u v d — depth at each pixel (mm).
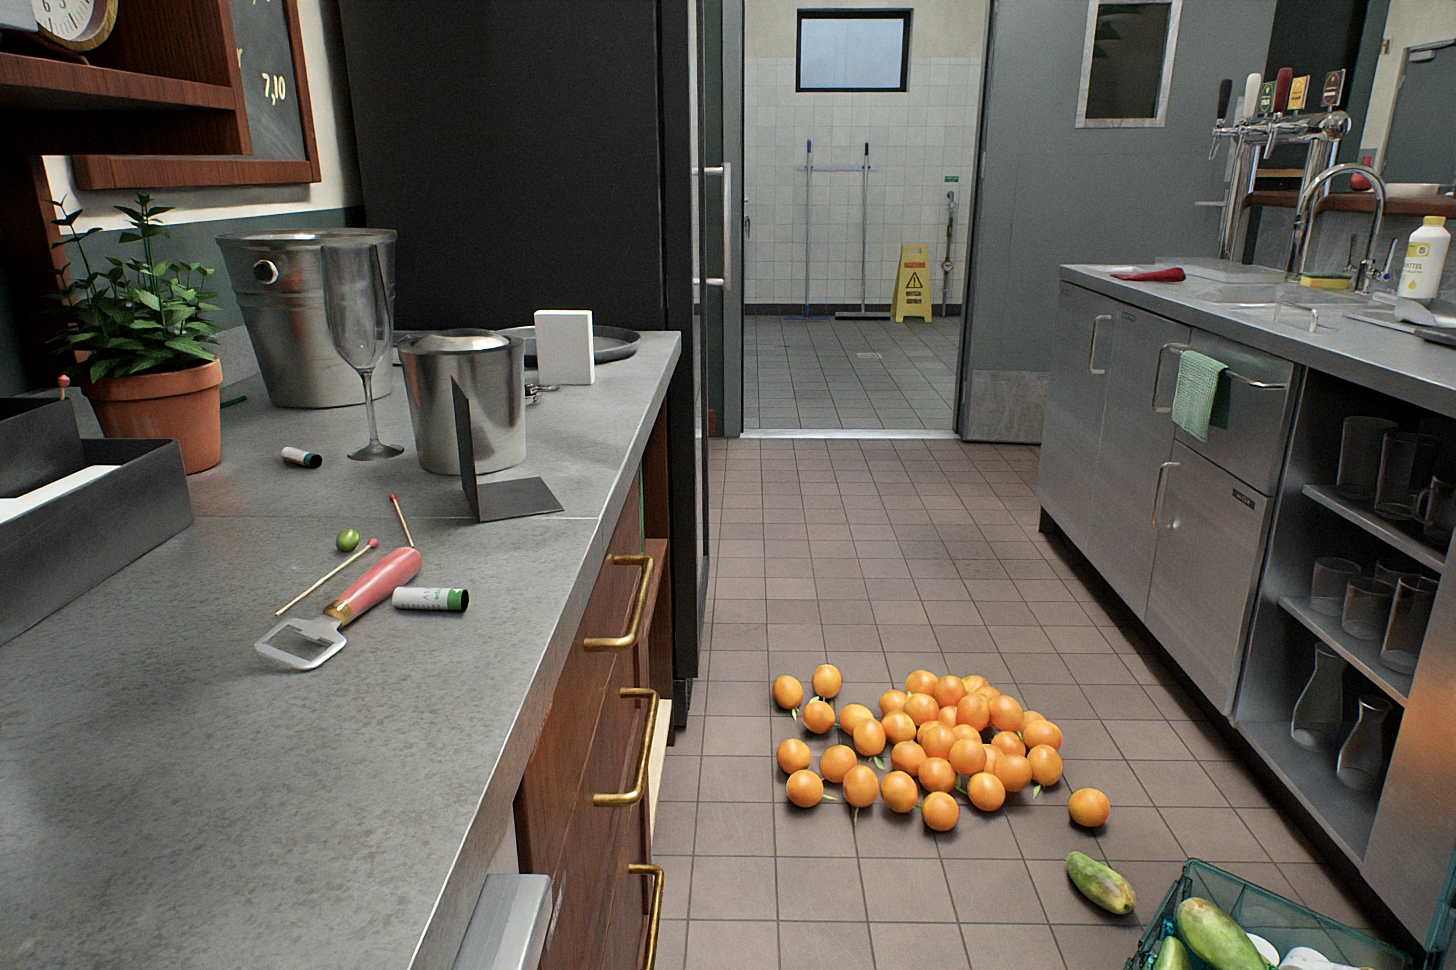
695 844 1697
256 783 453
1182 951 1346
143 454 765
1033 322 3953
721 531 3158
